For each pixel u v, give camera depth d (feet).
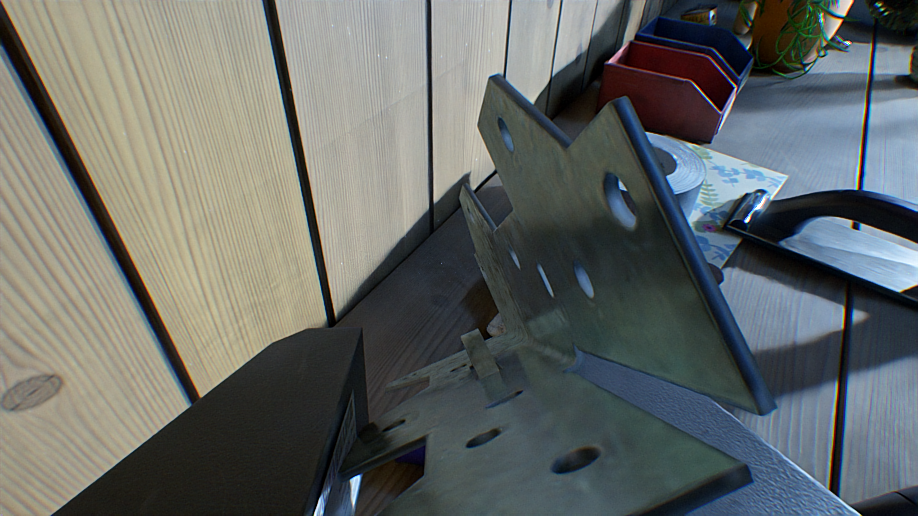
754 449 0.225
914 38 3.338
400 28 1.328
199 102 0.933
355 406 0.296
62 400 0.916
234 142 1.026
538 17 2.005
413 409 0.297
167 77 0.869
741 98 2.672
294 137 1.166
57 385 0.899
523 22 1.911
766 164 2.195
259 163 1.097
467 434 0.201
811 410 1.318
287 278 1.302
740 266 1.717
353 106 1.280
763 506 0.198
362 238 1.516
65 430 0.942
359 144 1.352
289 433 0.234
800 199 1.736
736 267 1.713
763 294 1.621
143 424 1.085
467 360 0.397
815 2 2.553
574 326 0.219
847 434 1.270
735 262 1.731
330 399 0.255
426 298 1.592
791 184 2.083
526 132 0.172
